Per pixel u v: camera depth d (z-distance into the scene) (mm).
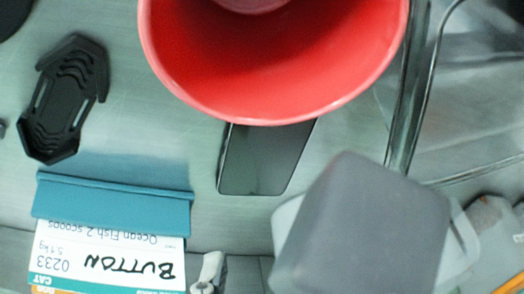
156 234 301
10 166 275
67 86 227
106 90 234
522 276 348
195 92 147
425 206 50
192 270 418
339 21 171
